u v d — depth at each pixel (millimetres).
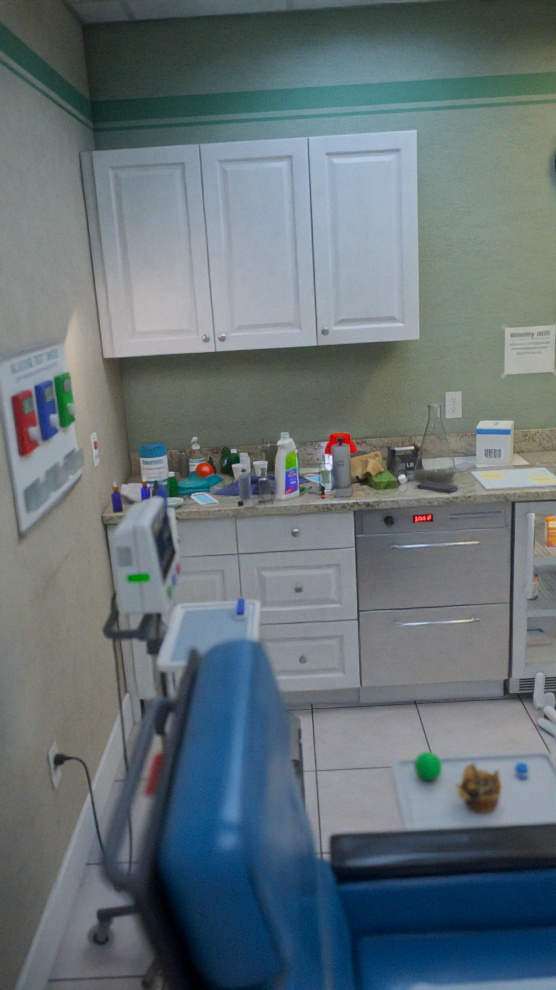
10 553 2044
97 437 3024
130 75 3184
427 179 3289
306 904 1172
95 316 3099
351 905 1550
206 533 3058
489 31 3142
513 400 3534
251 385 3517
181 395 3529
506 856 1524
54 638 2365
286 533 3057
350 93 3202
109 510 3056
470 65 3174
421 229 3341
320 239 3041
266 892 883
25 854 2028
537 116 3224
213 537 3062
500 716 3185
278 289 3091
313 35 3146
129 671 3235
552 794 1750
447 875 1546
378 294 3096
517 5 3117
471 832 1590
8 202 2176
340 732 3142
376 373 3503
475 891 1541
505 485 3039
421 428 3568
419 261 3376
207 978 896
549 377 3507
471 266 3381
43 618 2275
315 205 3008
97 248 3069
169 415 3553
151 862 886
